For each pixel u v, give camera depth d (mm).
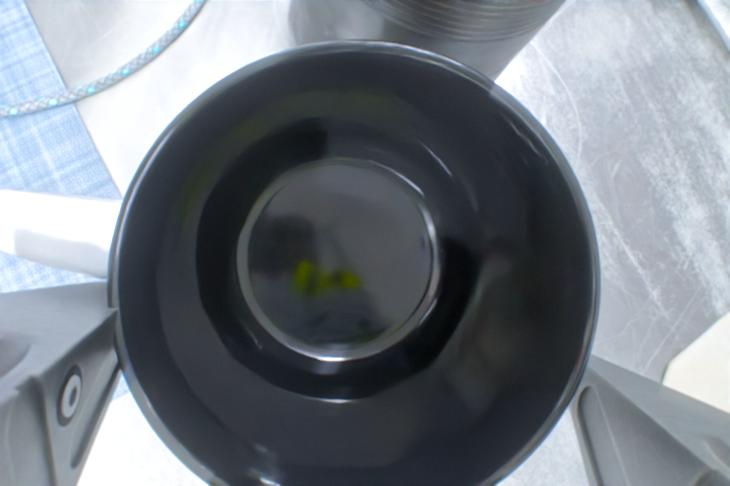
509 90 275
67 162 228
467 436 114
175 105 243
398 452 121
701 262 278
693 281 275
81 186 227
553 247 111
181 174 106
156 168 95
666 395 102
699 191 286
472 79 97
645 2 304
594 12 295
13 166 224
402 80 106
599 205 272
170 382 105
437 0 171
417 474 110
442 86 103
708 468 74
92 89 233
